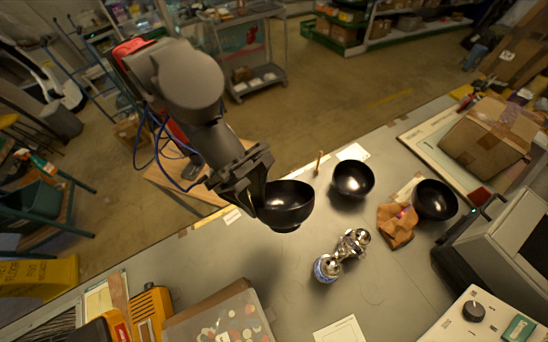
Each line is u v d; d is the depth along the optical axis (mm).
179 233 494
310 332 367
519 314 229
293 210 269
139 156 1815
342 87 2227
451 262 375
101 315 244
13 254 1013
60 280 1076
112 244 1332
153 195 1554
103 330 220
